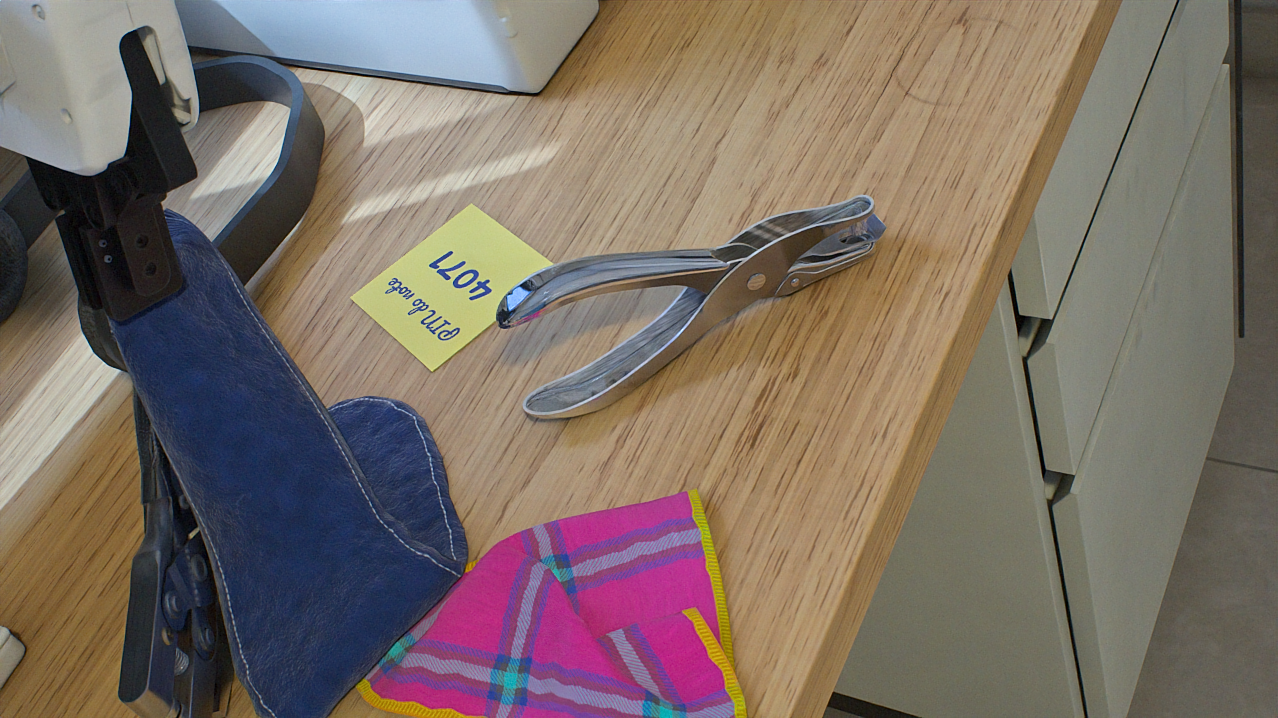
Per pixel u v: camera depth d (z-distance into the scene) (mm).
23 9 479
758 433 611
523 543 590
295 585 593
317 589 590
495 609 569
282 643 587
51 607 661
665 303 673
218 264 614
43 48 483
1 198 883
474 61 792
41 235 847
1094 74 810
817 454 595
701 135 740
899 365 612
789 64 755
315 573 592
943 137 690
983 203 657
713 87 761
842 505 577
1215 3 1053
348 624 578
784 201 693
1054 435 896
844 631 559
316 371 710
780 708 529
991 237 643
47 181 555
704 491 600
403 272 736
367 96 843
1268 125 1649
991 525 974
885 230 663
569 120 777
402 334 708
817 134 716
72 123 494
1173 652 1295
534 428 647
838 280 652
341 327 725
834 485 584
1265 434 1405
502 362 678
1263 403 1427
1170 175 1017
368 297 732
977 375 856
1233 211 1586
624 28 815
